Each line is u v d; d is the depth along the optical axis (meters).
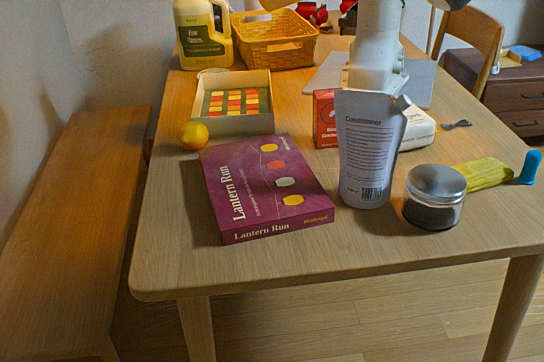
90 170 1.447
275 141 0.914
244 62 1.373
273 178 0.808
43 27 1.701
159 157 0.946
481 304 1.447
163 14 1.976
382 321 1.418
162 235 0.745
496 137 0.955
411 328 1.389
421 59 1.318
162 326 1.438
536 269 0.810
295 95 1.164
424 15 2.107
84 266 1.092
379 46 1.118
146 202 0.820
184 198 0.826
